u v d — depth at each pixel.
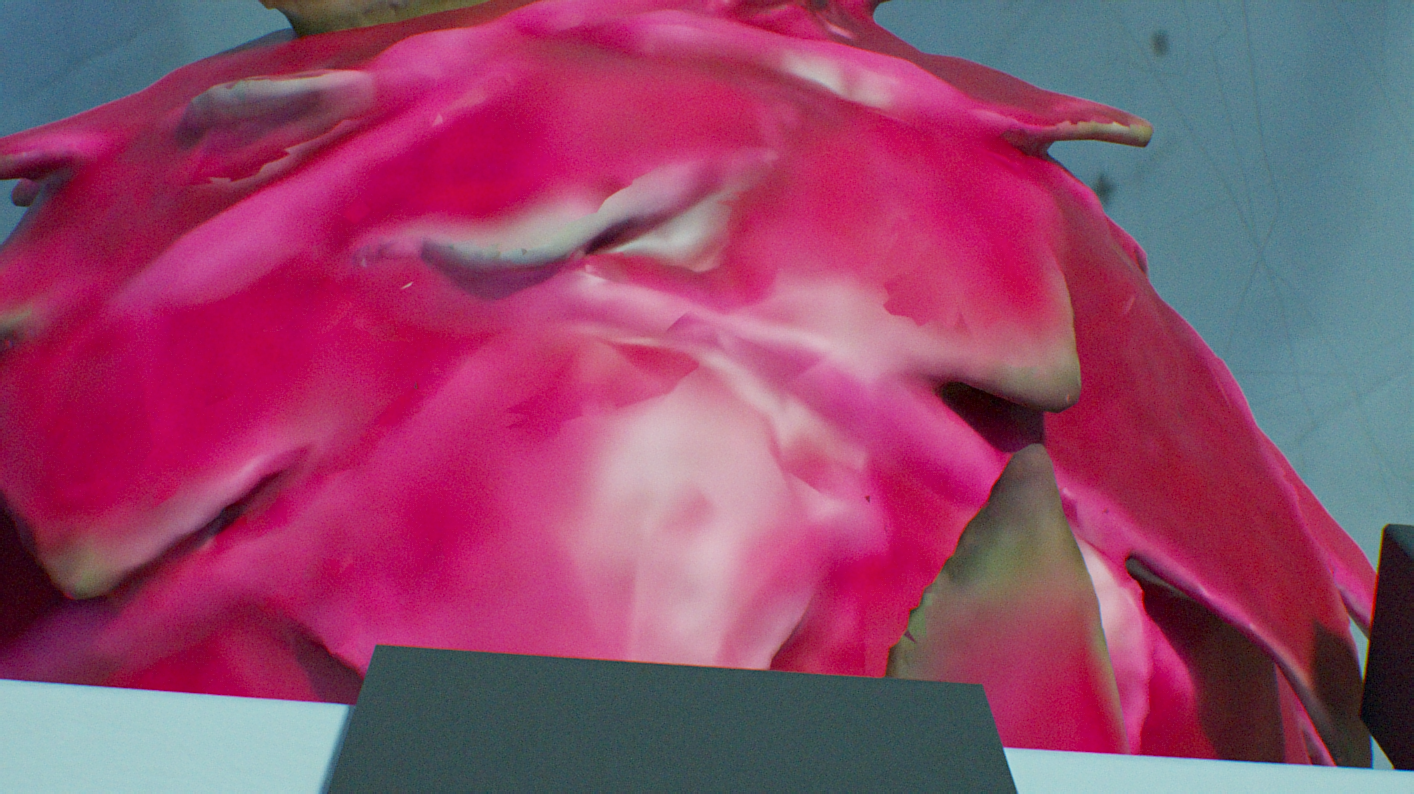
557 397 0.154
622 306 0.157
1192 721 0.170
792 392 0.157
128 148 0.175
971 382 0.159
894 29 0.241
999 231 0.167
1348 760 0.169
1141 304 0.181
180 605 0.155
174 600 0.155
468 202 0.158
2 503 0.162
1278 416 0.258
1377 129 0.255
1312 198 0.255
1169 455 0.173
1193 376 0.183
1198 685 0.170
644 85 0.167
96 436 0.159
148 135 0.175
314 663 0.154
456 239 0.157
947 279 0.162
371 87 0.167
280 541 0.154
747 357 0.157
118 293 0.164
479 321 0.157
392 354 0.157
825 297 0.159
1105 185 0.248
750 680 0.051
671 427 0.154
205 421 0.156
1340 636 0.174
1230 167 0.252
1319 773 0.051
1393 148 0.256
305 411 0.156
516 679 0.050
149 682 0.157
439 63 0.167
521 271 0.156
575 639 0.149
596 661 0.052
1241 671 0.175
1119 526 0.163
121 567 0.154
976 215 0.167
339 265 0.160
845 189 0.164
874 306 0.159
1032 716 0.144
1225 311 0.254
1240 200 0.253
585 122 0.163
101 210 0.172
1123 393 0.172
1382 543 0.168
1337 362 0.258
